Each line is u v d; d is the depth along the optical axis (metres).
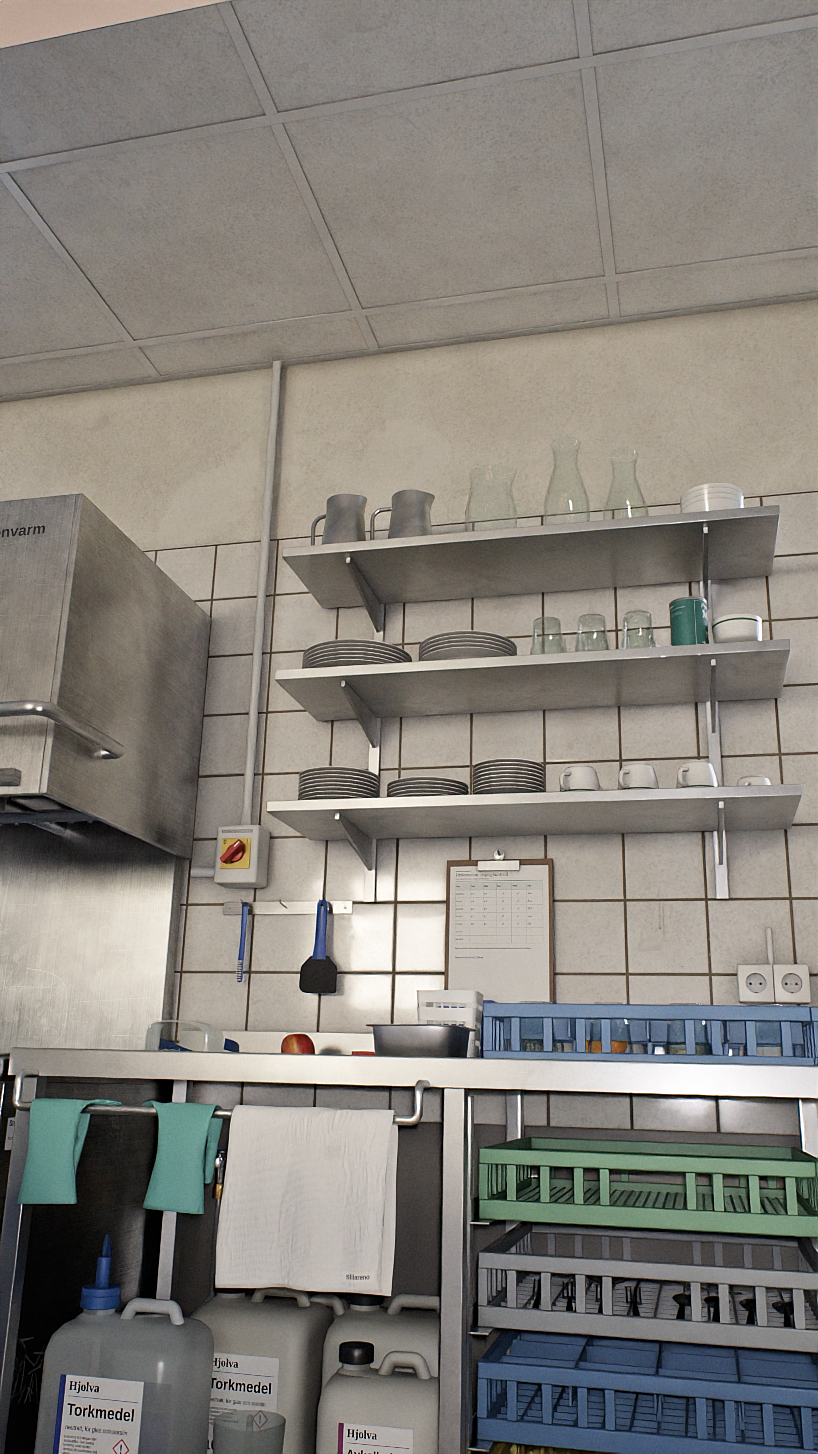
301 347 2.923
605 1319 1.642
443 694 2.450
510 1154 1.738
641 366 2.744
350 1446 1.658
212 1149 1.726
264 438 2.944
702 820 2.276
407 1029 1.820
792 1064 1.676
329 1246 1.617
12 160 2.350
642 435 2.689
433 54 2.082
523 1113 2.266
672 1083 1.629
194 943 2.579
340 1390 1.695
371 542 2.431
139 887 2.594
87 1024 2.526
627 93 2.152
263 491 2.896
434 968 2.433
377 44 2.065
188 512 2.932
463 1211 1.660
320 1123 1.669
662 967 2.323
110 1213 2.189
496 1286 1.778
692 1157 1.678
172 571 2.888
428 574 2.538
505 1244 1.864
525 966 2.372
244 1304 2.025
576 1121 2.275
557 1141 2.184
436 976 2.427
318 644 2.437
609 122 2.217
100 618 2.271
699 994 2.291
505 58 2.086
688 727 2.456
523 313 2.771
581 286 2.667
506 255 2.579
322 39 2.058
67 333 2.894
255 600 2.805
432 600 2.673
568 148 2.281
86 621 2.217
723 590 2.527
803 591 2.483
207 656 2.778
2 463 3.126
